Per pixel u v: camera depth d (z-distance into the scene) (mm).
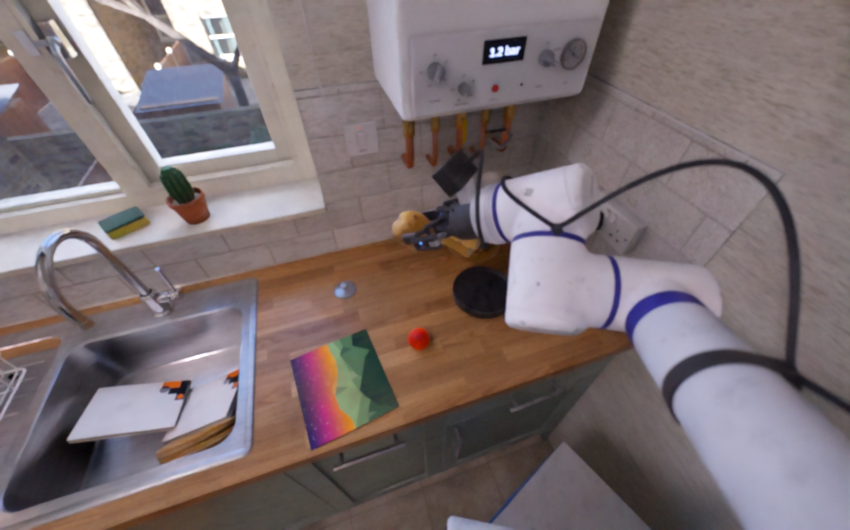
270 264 1078
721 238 612
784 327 558
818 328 516
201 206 906
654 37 651
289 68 735
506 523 727
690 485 823
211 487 666
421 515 1355
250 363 843
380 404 771
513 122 1001
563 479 782
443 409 764
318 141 856
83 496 656
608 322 423
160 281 995
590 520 729
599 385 1079
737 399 251
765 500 206
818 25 442
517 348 867
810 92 464
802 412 230
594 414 1144
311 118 813
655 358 334
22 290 881
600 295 410
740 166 298
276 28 681
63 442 802
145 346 962
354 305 968
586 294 412
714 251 629
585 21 596
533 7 562
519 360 845
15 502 675
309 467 801
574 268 422
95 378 931
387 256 1102
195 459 698
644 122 703
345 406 769
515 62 606
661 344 332
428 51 548
